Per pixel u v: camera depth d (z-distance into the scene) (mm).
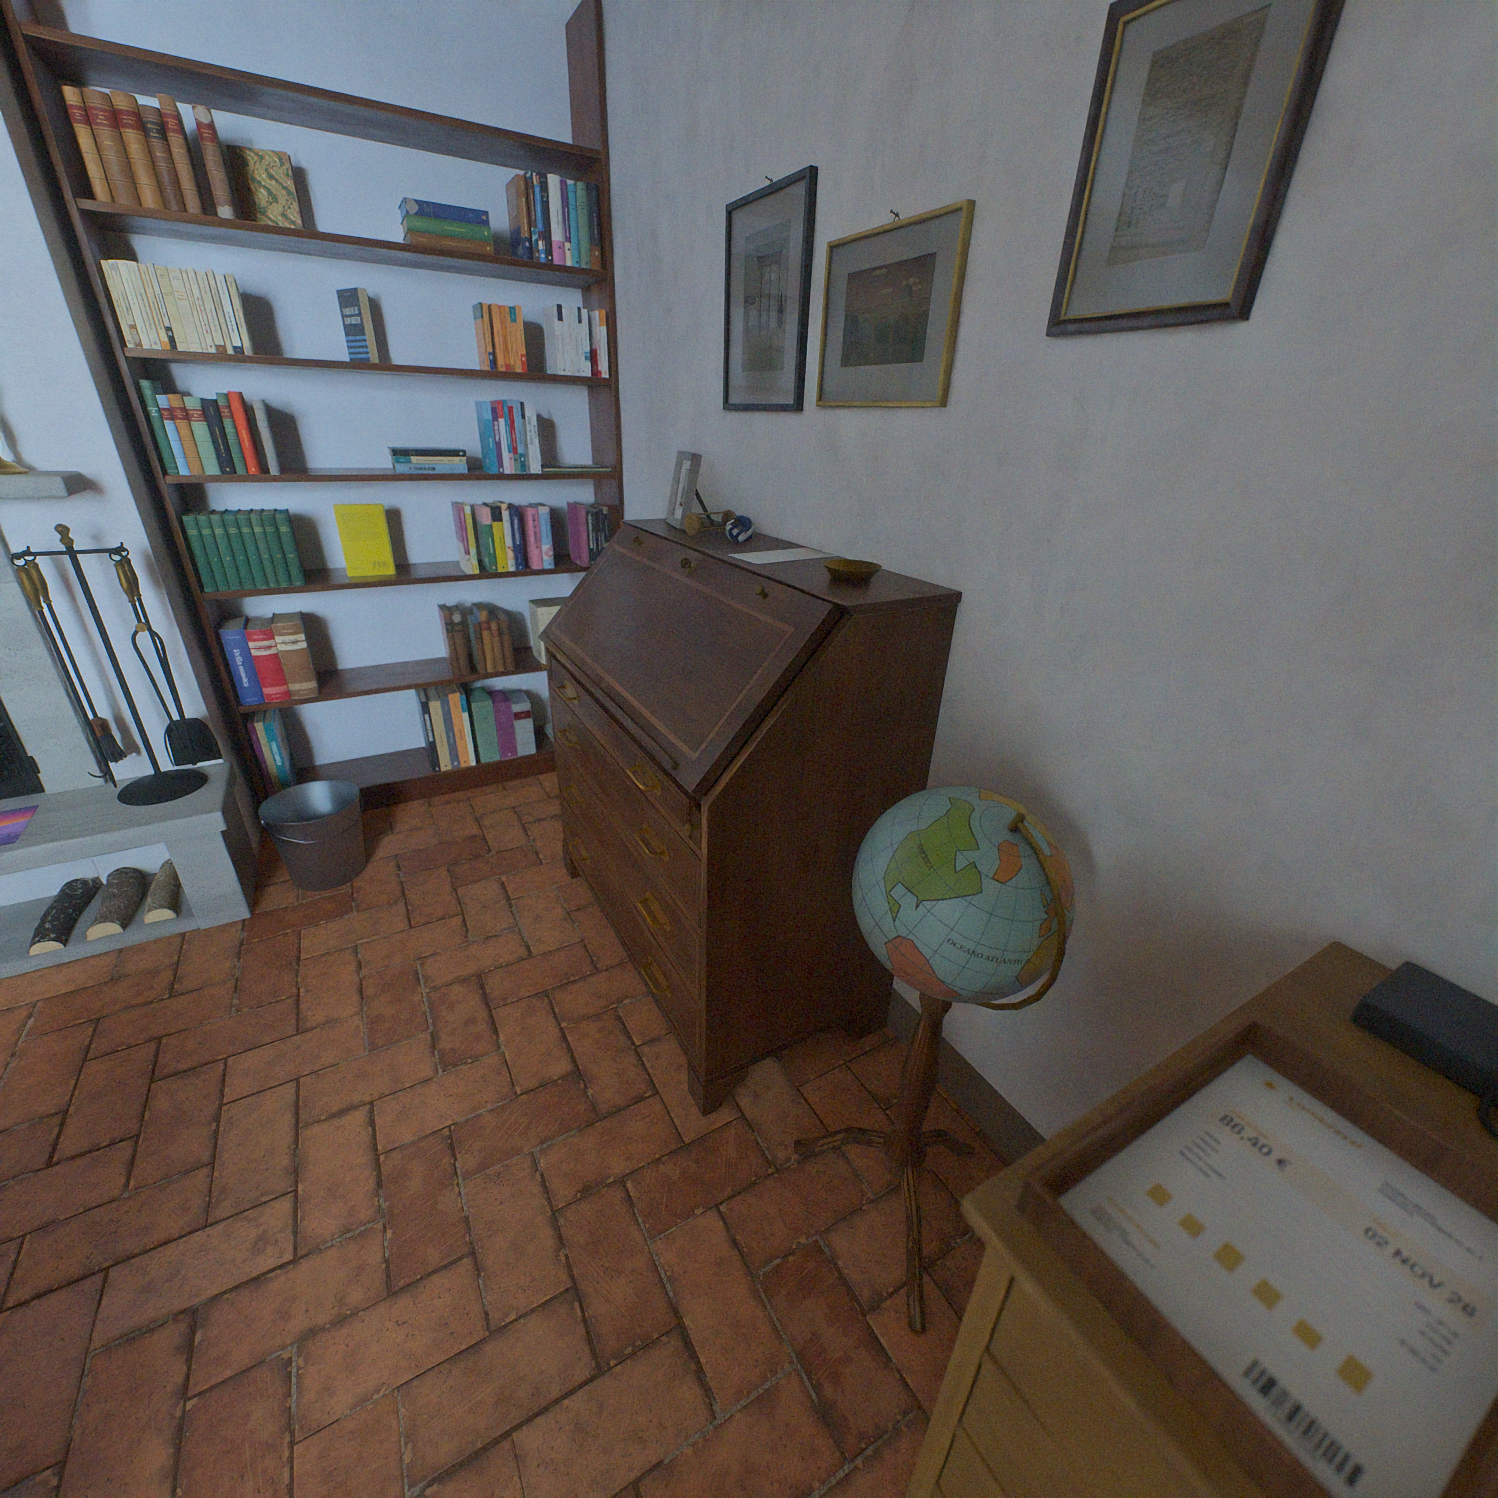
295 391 2111
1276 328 745
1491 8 577
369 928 1921
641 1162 1347
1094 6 839
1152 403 869
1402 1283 472
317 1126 1390
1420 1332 447
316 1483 931
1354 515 719
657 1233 1231
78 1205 1240
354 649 2477
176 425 1826
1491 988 697
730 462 1793
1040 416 1006
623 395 2313
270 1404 1003
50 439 1589
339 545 2328
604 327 2238
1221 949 928
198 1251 1180
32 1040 1552
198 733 1898
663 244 1876
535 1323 1103
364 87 1926
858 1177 1334
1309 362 726
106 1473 933
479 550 2556
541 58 2091
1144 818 987
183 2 1709
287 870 2145
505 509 2310
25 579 1544
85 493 1654
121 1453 951
